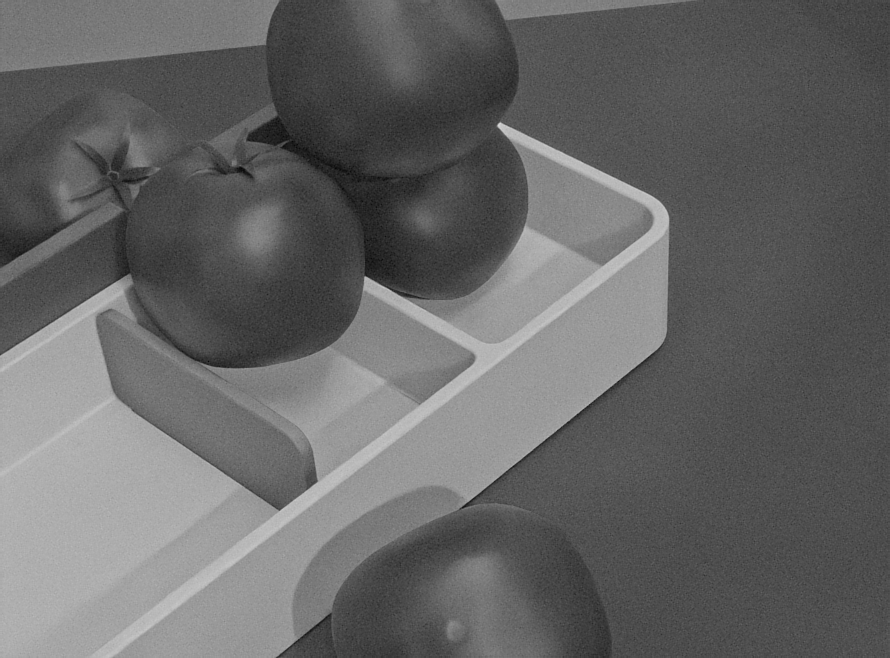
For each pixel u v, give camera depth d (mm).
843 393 561
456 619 435
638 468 543
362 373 560
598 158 650
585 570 454
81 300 540
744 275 602
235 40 722
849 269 602
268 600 484
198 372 514
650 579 513
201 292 495
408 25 487
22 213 566
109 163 575
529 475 543
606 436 553
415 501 514
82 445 544
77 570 510
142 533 518
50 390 538
